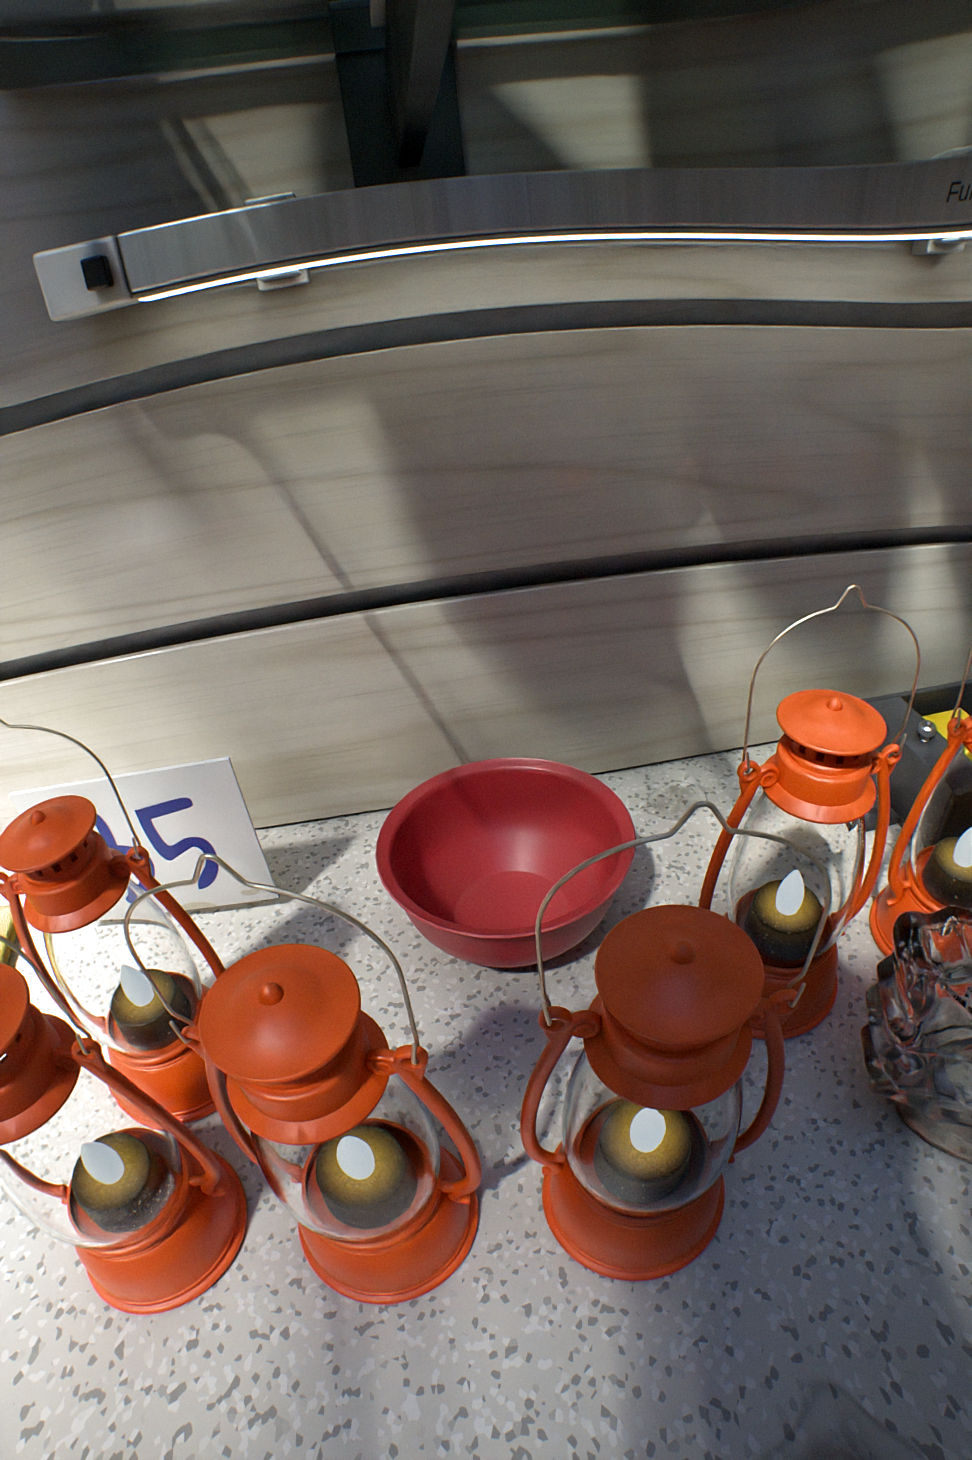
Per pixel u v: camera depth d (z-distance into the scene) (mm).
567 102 202
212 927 305
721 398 267
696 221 205
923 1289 154
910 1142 185
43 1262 183
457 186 193
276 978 130
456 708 333
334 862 334
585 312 254
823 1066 215
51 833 177
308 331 238
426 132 171
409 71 131
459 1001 262
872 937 256
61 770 324
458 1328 163
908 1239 164
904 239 235
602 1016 135
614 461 279
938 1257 159
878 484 294
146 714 314
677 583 312
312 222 194
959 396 273
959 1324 148
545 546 296
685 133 210
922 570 322
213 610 292
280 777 342
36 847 174
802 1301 156
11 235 202
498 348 249
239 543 278
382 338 252
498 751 349
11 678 306
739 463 284
